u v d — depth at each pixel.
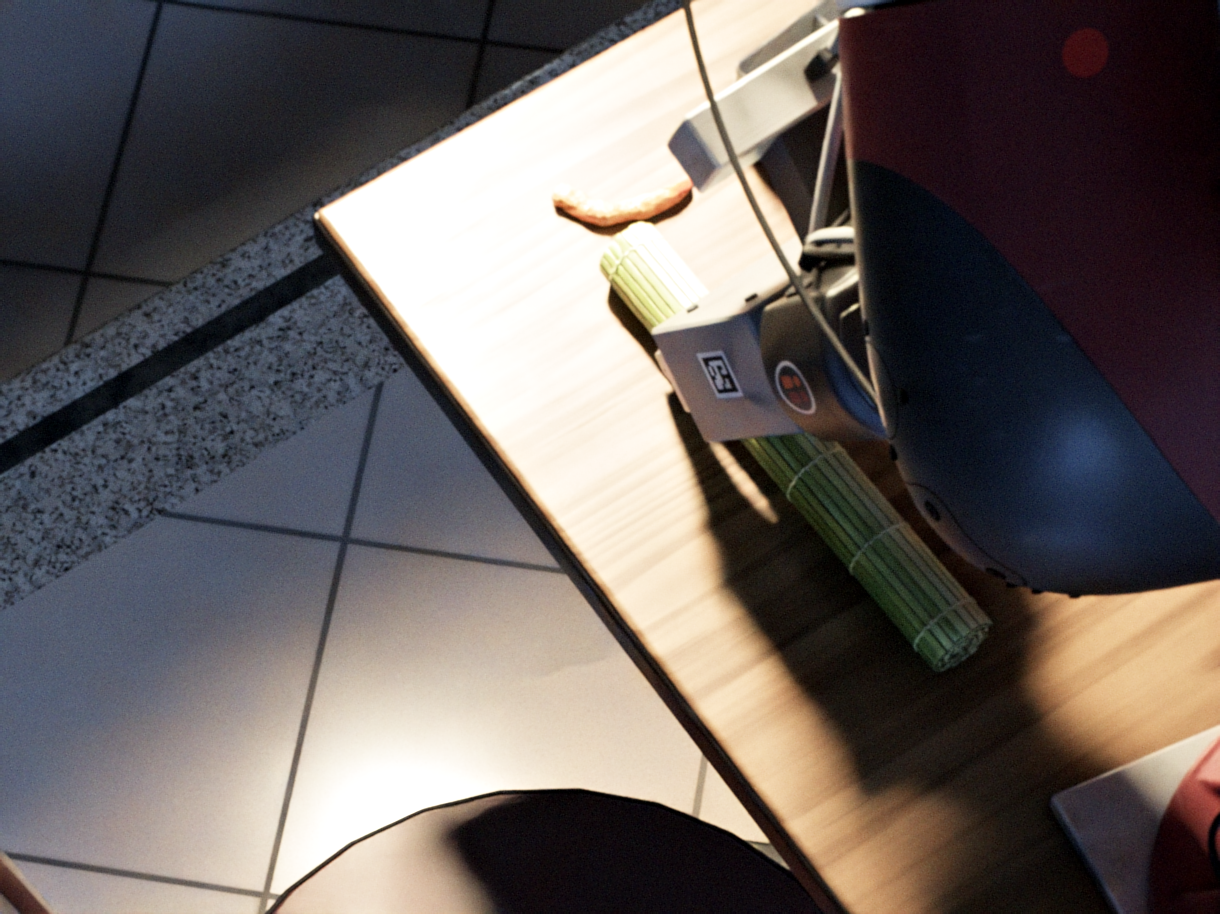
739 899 1.363
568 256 1.192
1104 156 0.708
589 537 1.133
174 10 2.369
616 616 1.122
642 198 1.192
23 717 1.932
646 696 1.923
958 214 0.723
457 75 2.331
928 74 0.717
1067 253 0.713
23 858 1.887
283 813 1.895
